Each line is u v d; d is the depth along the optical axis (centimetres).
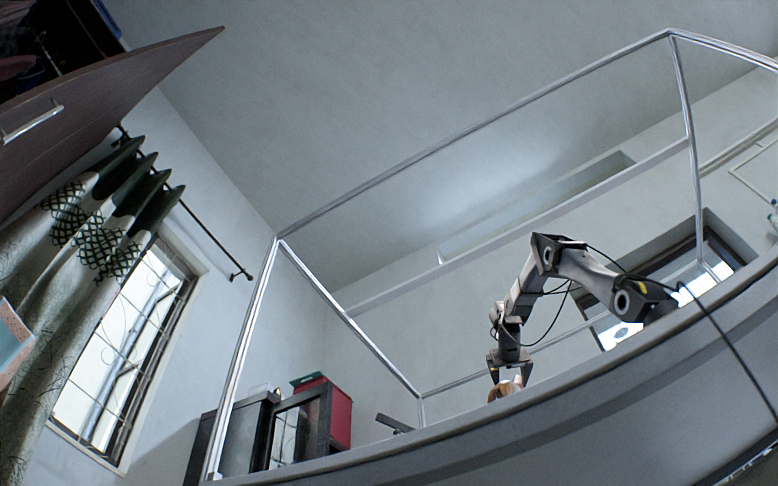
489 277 248.1
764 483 157.0
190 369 166.2
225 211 252.1
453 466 41.0
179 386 155.3
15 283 100.5
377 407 217.7
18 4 86.9
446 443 43.2
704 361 34.4
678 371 34.7
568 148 270.1
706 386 44.9
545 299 210.3
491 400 98.5
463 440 42.4
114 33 151.2
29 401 86.2
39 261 113.9
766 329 39.4
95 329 137.0
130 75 98.8
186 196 220.5
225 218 248.7
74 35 124.9
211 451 60.8
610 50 230.2
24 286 104.1
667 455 58.1
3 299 72.3
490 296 235.7
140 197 169.2
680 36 82.6
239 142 260.1
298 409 168.6
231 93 241.5
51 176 125.5
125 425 127.4
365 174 277.4
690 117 100.5
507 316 103.4
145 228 161.9
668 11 210.8
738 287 33.9
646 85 242.5
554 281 215.8
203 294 198.7
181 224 206.3
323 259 314.9
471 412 43.6
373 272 323.5
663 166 225.7
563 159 274.8
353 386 240.3
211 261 217.1
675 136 237.3
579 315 189.7
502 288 234.9
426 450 43.8
